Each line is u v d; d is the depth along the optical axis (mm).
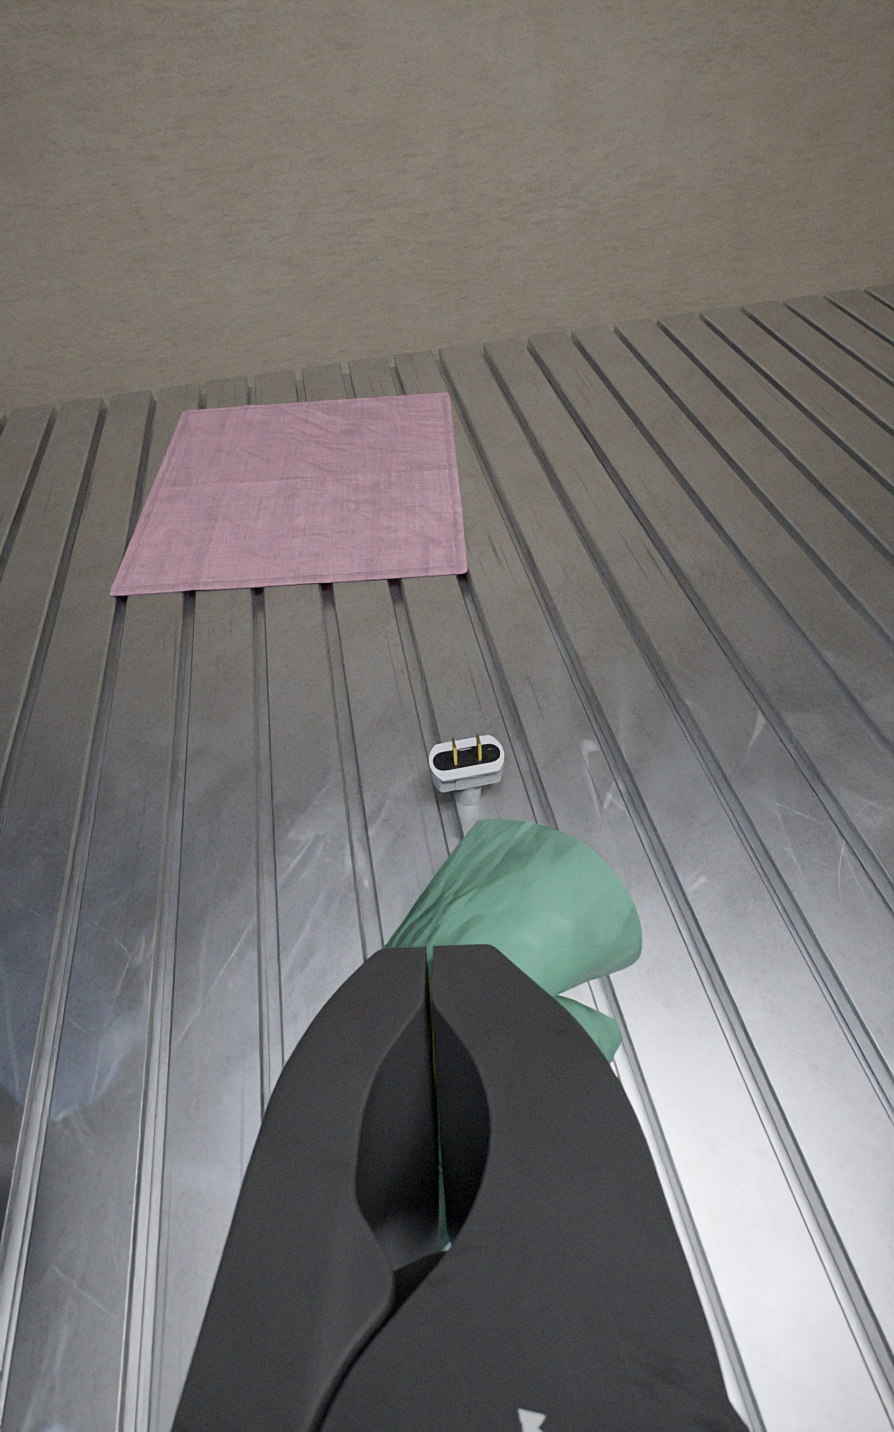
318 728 382
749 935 296
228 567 476
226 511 519
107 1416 212
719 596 432
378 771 361
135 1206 247
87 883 329
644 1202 88
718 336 666
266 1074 276
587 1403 69
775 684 384
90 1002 293
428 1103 140
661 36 700
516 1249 83
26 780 370
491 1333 75
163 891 327
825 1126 250
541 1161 94
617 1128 99
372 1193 109
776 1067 263
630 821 334
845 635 405
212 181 717
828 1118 252
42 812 356
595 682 392
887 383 601
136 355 839
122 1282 233
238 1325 77
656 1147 259
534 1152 96
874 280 967
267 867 342
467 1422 68
